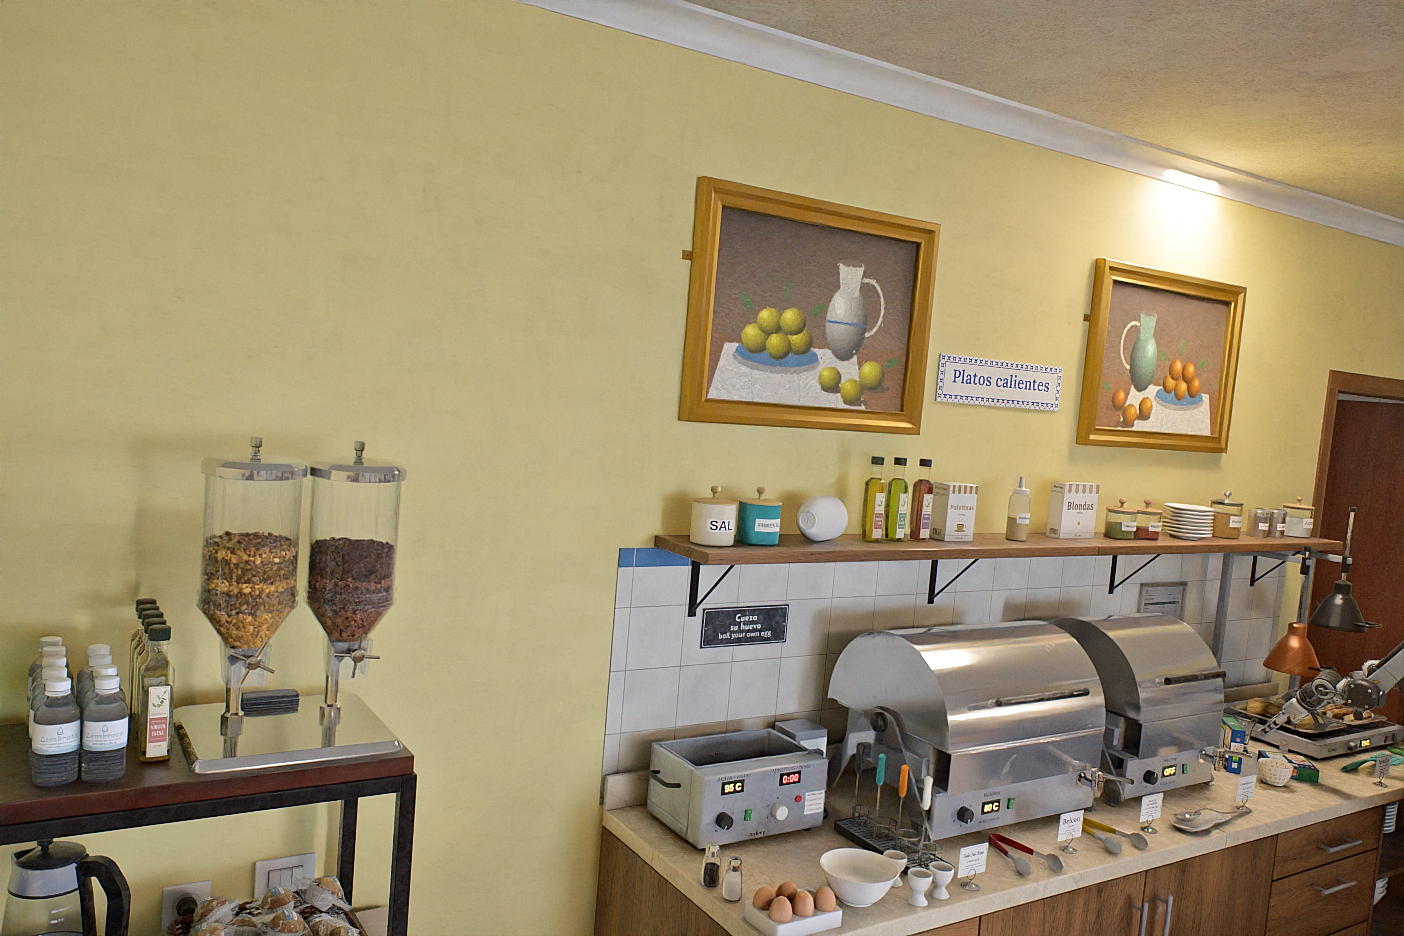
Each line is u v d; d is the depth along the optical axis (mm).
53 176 1842
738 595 2700
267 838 2157
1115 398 3386
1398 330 4273
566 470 2416
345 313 2124
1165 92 2733
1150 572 3586
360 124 2099
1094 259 3273
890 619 2985
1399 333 4280
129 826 1637
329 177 2079
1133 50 2439
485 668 2365
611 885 2494
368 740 1872
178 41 1919
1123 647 2878
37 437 1872
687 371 2526
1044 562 3299
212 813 1699
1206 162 3402
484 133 2231
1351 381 4106
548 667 2447
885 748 2592
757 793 2400
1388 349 4249
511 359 2317
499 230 2271
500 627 2373
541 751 2461
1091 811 2782
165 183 1933
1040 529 3280
